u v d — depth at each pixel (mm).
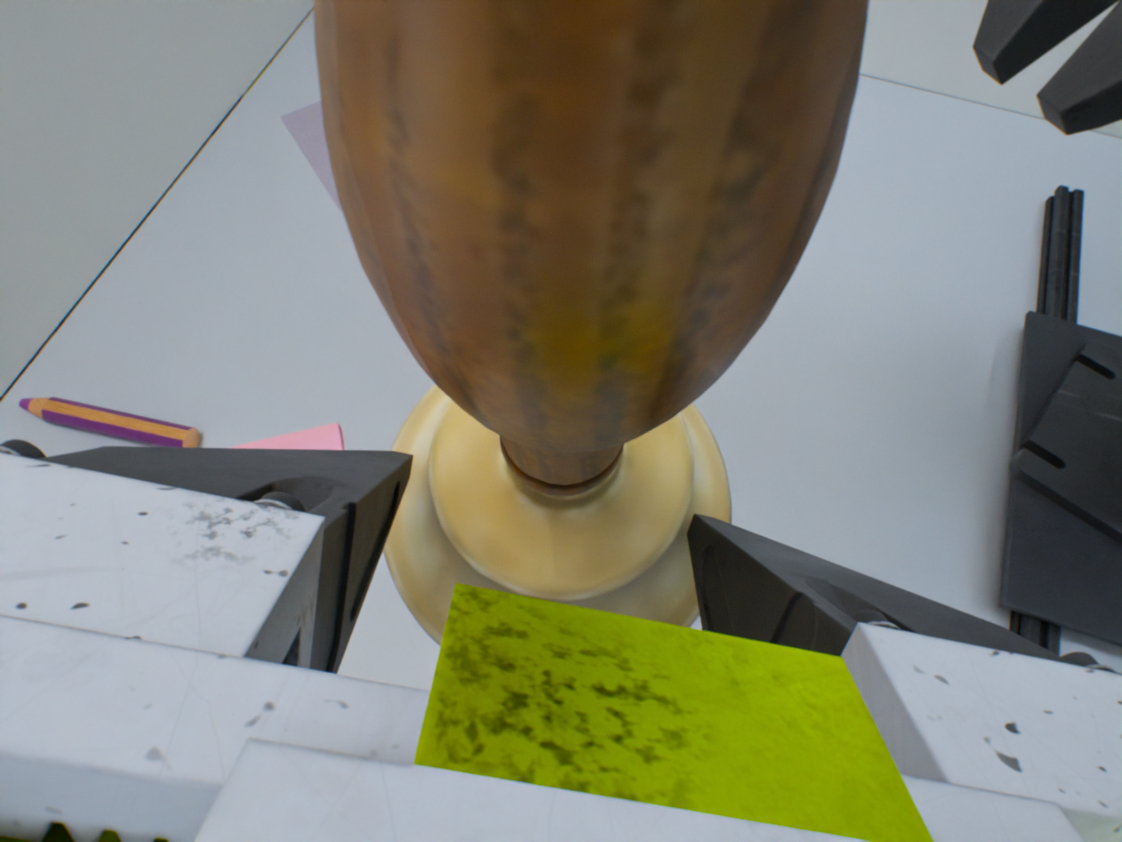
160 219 572
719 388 511
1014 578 427
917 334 533
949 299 548
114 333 525
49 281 508
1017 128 628
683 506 113
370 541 103
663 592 144
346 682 51
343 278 549
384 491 106
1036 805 55
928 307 544
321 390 507
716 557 122
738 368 519
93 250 536
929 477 483
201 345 522
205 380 509
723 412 503
